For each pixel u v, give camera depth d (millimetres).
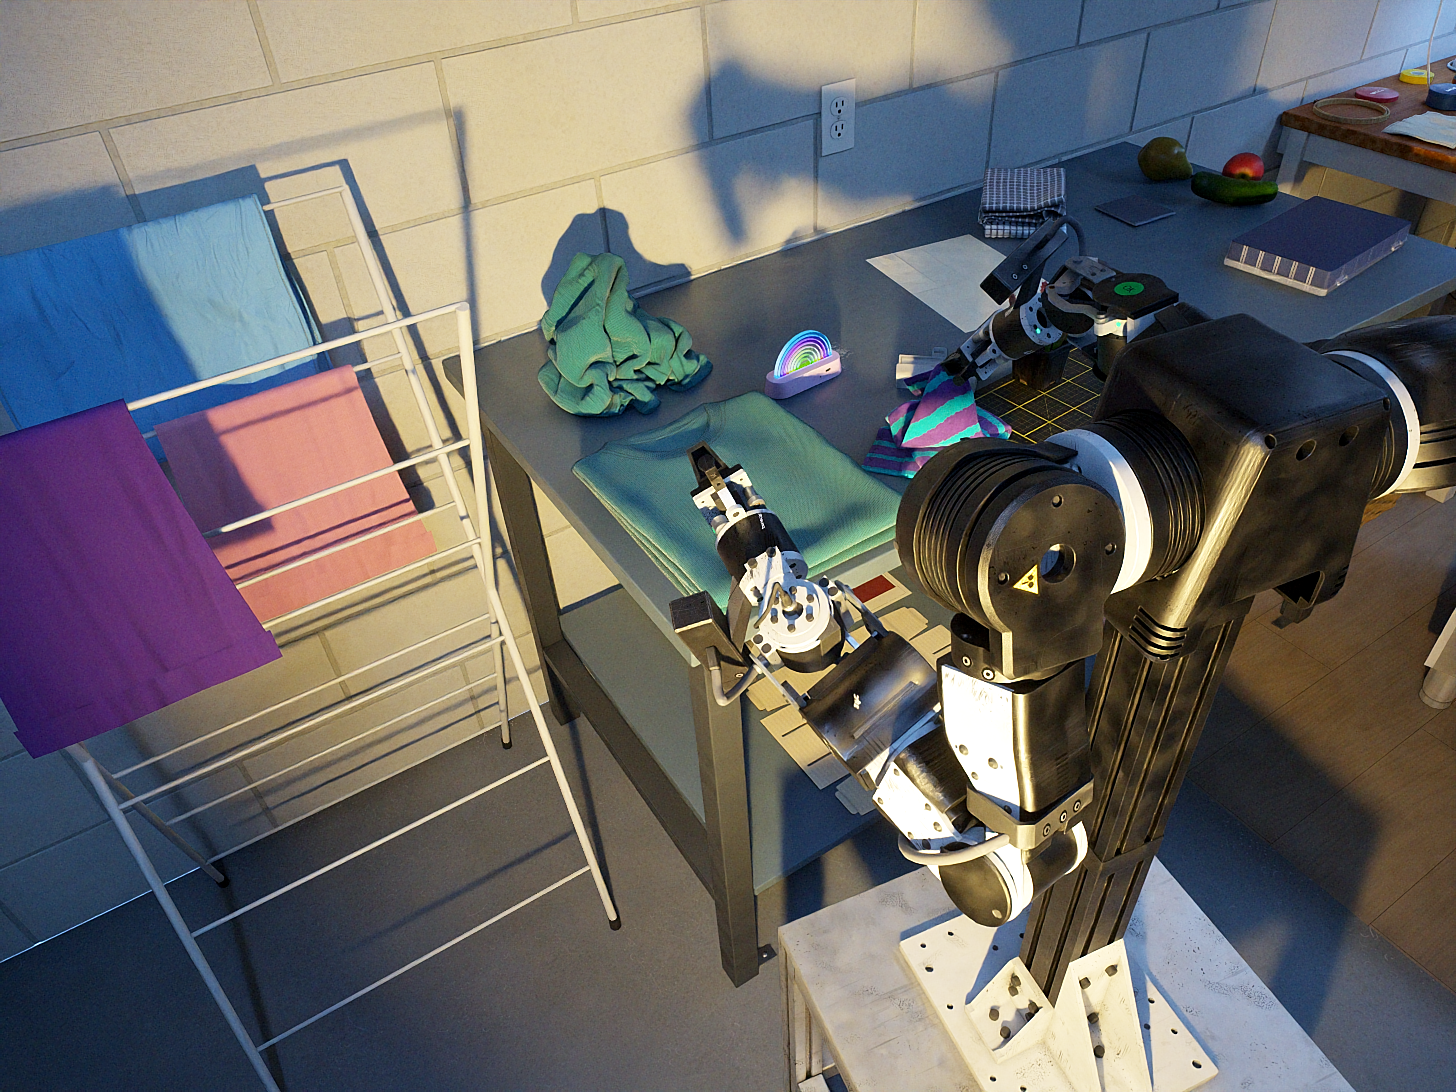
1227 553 566
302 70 1241
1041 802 591
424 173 1385
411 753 1939
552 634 1868
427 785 1920
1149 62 2037
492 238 1487
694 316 1606
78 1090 1514
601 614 1908
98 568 920
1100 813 816
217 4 1159
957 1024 1049
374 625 1736
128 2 1113
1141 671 705
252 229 1205
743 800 1305
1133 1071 984
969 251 1736
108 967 1666
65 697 968
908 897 1174
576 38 1400
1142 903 1152
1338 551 613
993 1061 1018
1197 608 588
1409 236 1696
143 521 920
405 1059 1527
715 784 1254
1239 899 1654
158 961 1670
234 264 1209
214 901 1752
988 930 1126
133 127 1177
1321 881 1670
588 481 1211
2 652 914
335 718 1801
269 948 1679
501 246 1501
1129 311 922
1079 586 548
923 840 662
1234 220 1780
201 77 1188
